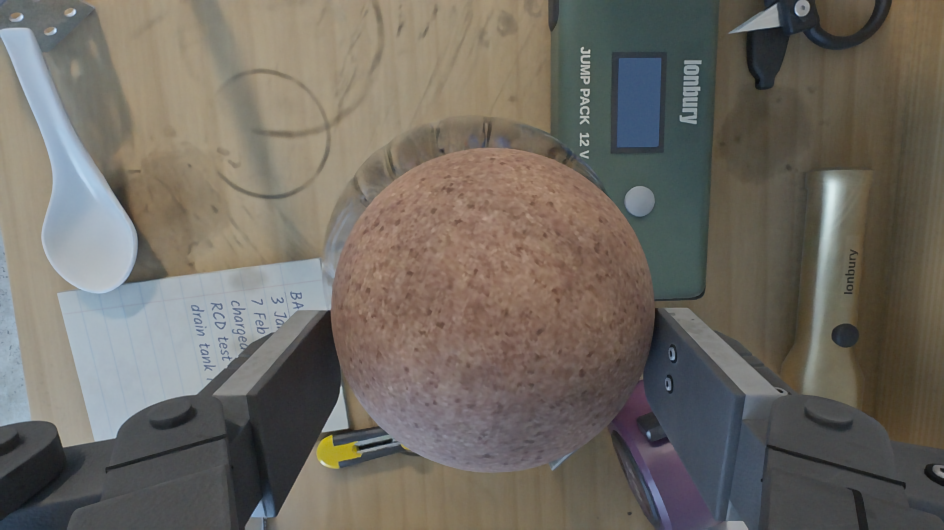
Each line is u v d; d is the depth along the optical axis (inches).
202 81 10.65
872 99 11.53
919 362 11.37
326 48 10.69
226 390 2.88
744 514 2.76
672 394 3.66
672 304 11.96
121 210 10.28
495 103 11.06
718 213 11.70
